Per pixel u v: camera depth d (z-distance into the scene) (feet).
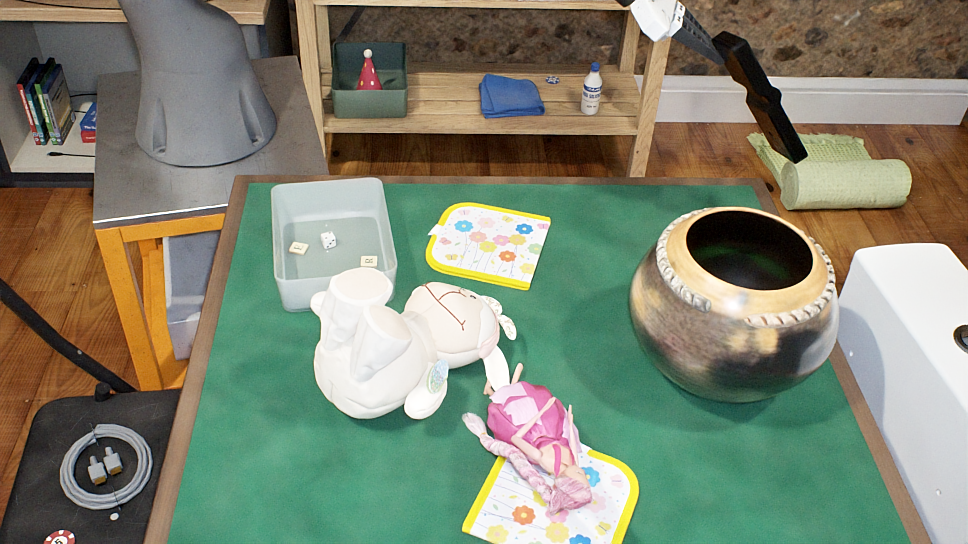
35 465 4.368
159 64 4.917
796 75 9.491
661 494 3.266
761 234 3.705
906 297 3.748
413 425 3.450
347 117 8.209
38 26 8.565
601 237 4.318
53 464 4.377
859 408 3.610
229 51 5.001
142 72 5.090
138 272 7.598
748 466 3.372
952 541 3.478
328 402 3.515
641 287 3.442
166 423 4.584
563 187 4.598
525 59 9.239
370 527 3.119
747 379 3.241
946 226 8.505
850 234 8.359
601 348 3.785
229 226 4.277
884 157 9.311
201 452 3.319
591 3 7.475
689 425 3.504
